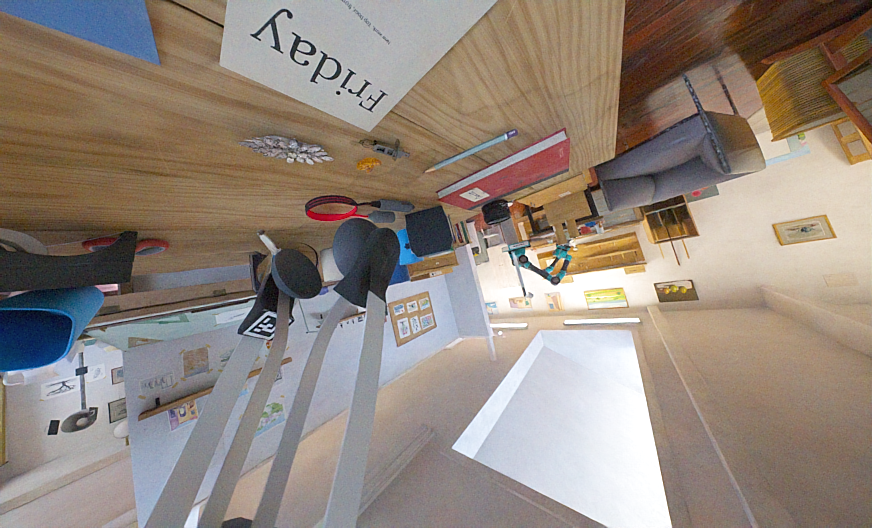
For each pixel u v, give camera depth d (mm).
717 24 934
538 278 5162
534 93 188
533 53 148
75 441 3458
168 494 73
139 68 103
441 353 4425
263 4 91
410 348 3112
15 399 3190
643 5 787
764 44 1119
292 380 2013
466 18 116
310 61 120
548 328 4323
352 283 92
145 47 95
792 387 1626
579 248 4496
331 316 99
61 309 186
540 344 4147
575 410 2849
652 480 2078
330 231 461
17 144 122
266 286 130
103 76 102
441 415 2459
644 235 3766
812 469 1116
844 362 1710
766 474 1154
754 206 2898
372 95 153
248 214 291
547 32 134
